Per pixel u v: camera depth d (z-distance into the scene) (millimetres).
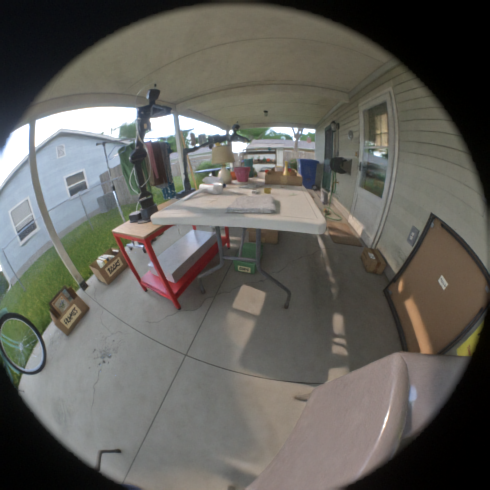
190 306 1092
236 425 434
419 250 587
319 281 1186
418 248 595
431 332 300
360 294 995
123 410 407
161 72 759
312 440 128
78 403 287
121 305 1092
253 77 1214
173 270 1066
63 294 884
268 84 1410
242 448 317
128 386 552
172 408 495
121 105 1028
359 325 783
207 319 994
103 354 692
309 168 3883
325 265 1344
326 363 645
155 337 869
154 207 881
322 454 68
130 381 583
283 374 648
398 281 793
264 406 512
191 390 597
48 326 709
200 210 606
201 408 513
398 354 110
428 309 396
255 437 368
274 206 543
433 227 431
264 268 1391
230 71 1038
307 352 730
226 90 1631
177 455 248
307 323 892
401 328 596
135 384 575
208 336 886
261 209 521
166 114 397
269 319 959
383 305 846
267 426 415
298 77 1044
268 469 114
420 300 497
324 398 238
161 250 1805
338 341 738
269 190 760
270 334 868
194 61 702
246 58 725
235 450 308
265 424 426
